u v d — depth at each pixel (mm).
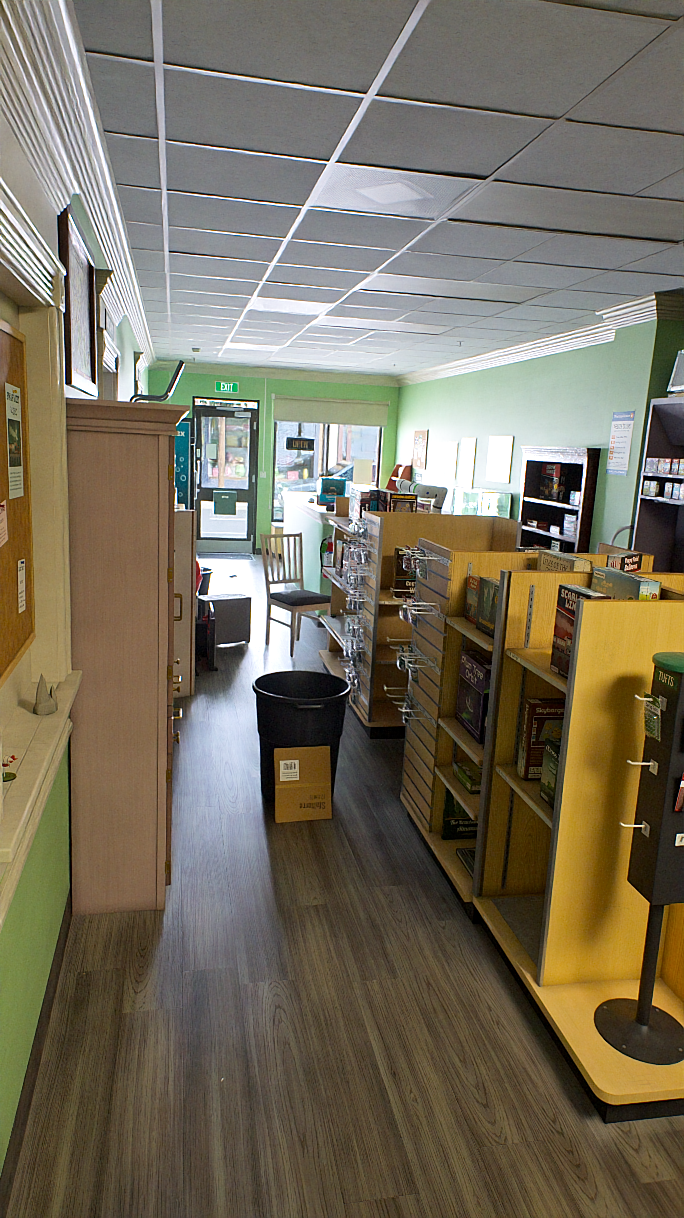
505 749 2908
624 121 2556
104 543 2735
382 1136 2120
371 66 2262
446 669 3347
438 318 6506
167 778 2951
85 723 2851
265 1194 1949
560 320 6340
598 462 6024
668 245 3997
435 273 4835
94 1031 2433
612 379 5813
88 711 2844
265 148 2926
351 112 2575
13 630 2220
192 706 5335
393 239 4096
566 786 2406
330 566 7551
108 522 2723
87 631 2786
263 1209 1913
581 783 2414
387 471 12591
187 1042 2404
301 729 3834
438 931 3003
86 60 2316
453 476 9880
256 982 2675
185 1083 2257
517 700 2876
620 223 3669
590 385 6693
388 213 3651
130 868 2997
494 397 8678
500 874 3013
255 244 4355
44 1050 2354
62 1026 2448
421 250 4297
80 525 2708
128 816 2954
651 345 5351
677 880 2214
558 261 4408
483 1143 2118
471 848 3329
